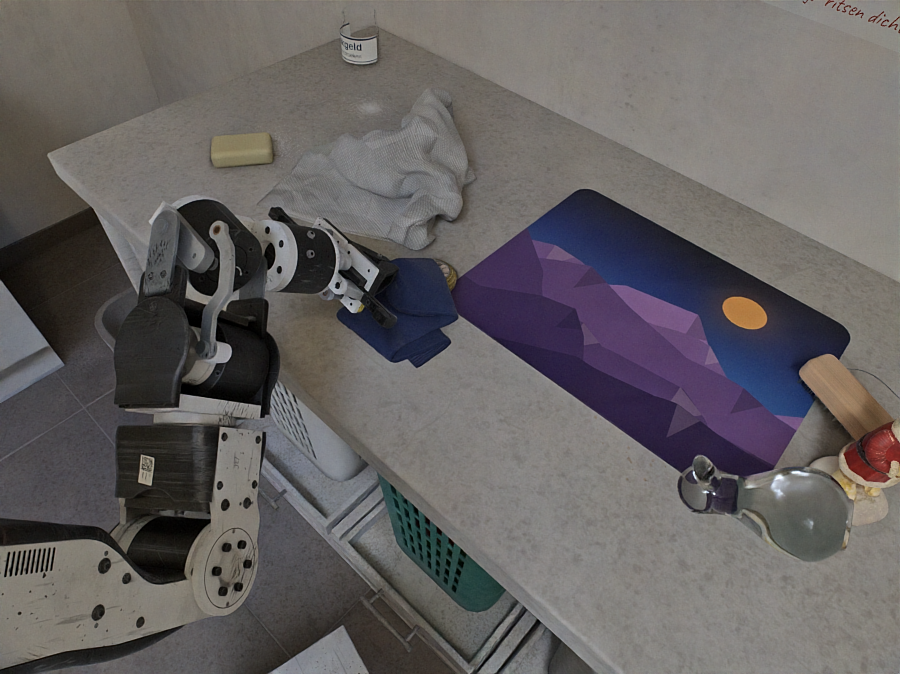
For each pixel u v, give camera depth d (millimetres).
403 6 991
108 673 1184
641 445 537
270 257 467
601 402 560
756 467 524
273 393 1117
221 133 816
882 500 501
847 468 477
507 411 552
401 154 668
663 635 435
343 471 1227
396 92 909
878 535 492
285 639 1243
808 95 655
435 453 521
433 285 596
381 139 665
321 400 550
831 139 664
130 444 366
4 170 1719
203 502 356
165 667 1197
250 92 889
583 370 583
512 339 604
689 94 747
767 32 648
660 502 502
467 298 637
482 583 910
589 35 794
